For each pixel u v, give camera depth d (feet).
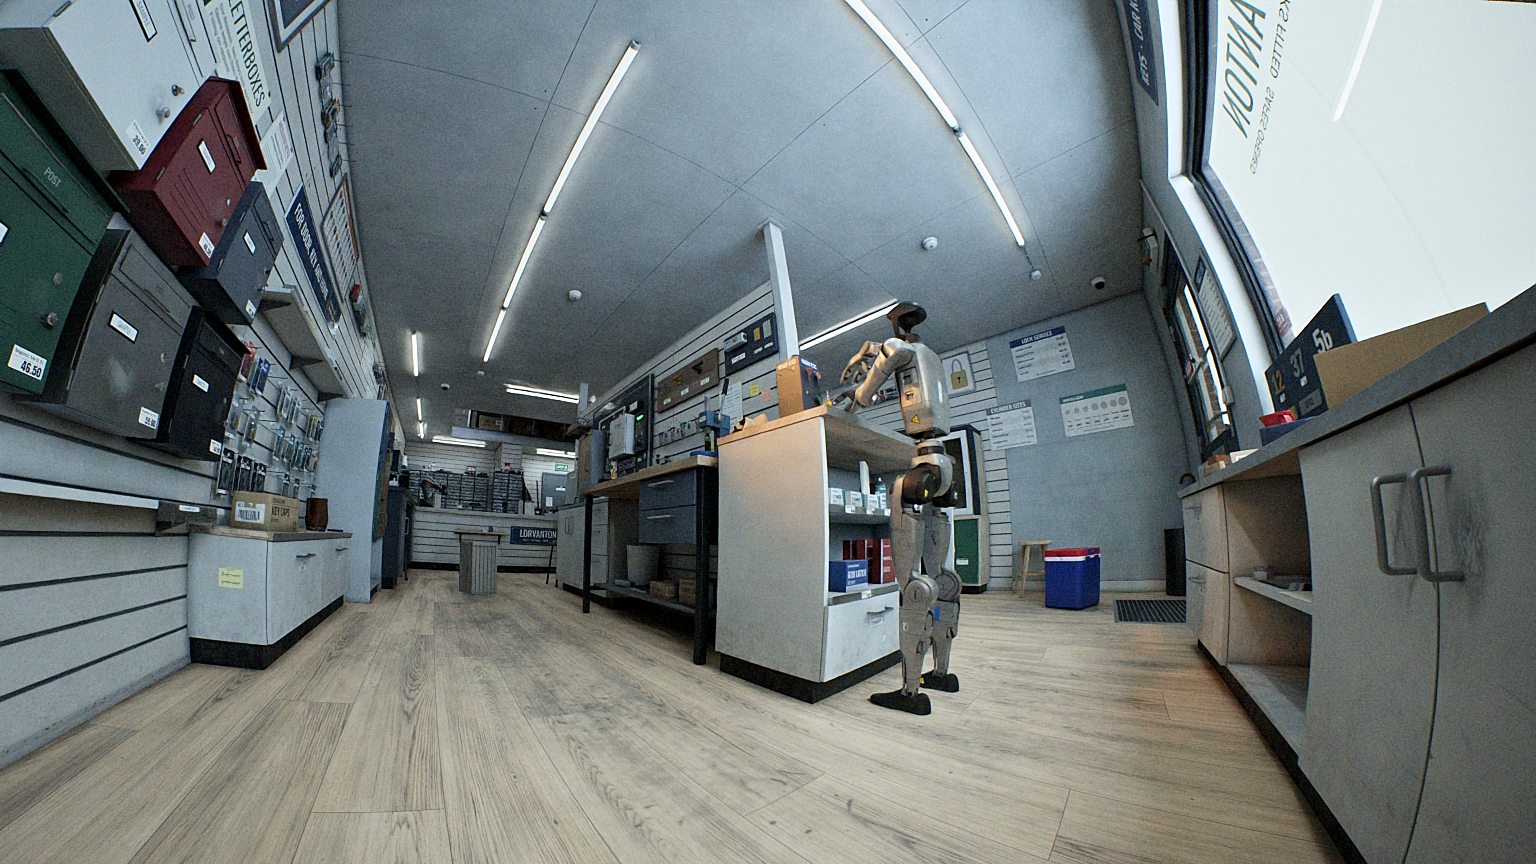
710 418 6.187
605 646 5.991
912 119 3.996
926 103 3.653
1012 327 8.864
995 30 2.263
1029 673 3.155
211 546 2.798
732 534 4.833
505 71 3.819
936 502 3.675
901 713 2.975
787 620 3.907
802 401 4.565
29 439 0.871
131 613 1.753
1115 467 6.401
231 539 2.928
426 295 9.514
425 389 16.596
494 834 1.608
